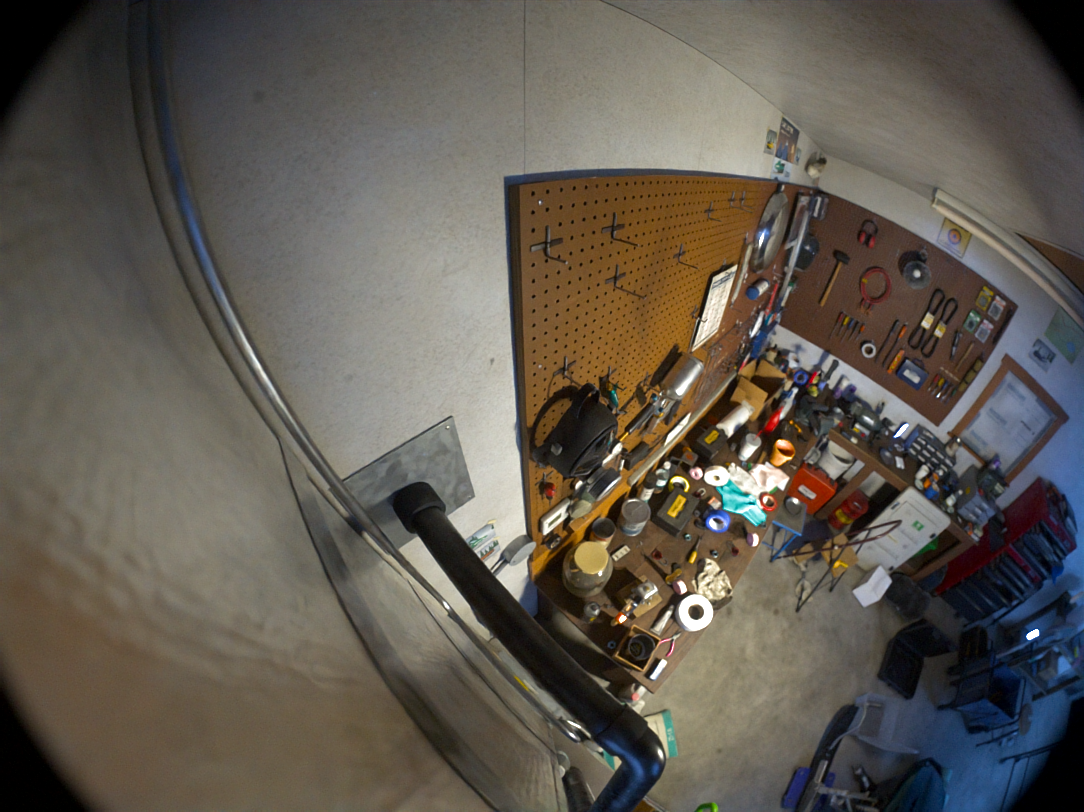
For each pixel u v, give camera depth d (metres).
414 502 0.527
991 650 0.755
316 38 0.147
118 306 0.068
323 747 0.062
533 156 0.381
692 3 0.227
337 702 0.093
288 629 0.103
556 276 0.505
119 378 0.063
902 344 1.766
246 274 0.235
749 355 2.042
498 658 1.064
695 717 1.518
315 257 0.279
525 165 0.382
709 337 1.201
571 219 0.459
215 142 0.149
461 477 0.647
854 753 0.997
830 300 2.120
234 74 0.122
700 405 1.725
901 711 1.078
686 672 1.753
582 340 0.650
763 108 0.693
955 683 0.904
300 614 0.123
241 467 0.159
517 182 0.391
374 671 0.153
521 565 1.229
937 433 1.722
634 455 1.268
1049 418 0.761
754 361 2.188
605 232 0.521
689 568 1.432
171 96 0.068
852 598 1.924
